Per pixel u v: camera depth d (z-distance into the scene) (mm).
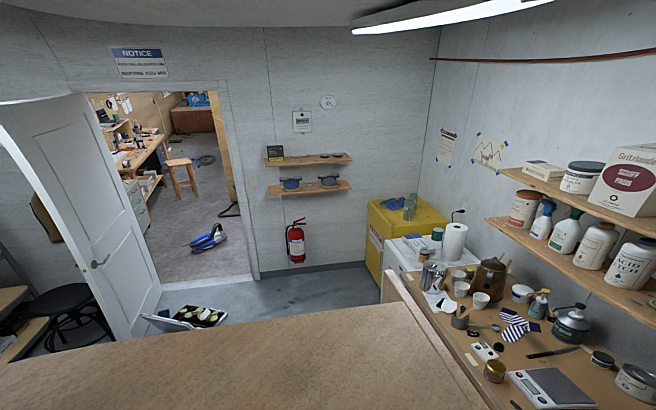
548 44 1741
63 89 2386
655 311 1270
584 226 1644
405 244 2586
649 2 1428
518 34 1905
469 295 1976
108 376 504
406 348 530
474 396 457
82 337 2899
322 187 2904
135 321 2732
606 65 1510
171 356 529
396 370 495
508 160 2057
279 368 503
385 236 2789
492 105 2135
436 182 2913
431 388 469
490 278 1804
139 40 2318
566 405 1388
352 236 3443
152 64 2390
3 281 3065
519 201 1745
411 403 451
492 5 749
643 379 1436
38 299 2495
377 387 472
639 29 1435
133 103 6945
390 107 2820
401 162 3099
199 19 1758
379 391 466
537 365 1556
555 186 1538
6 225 2817
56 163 2007
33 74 2344
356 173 3079
